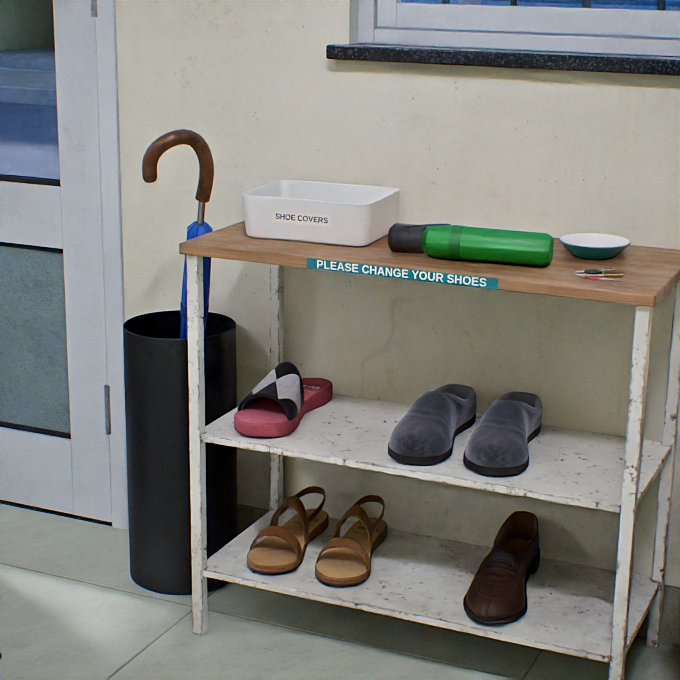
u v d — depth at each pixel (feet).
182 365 7.829
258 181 8.121
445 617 7.139
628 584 6.618
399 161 7.731
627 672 7.413
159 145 7.102
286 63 7.865
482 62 7.298
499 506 7.999
